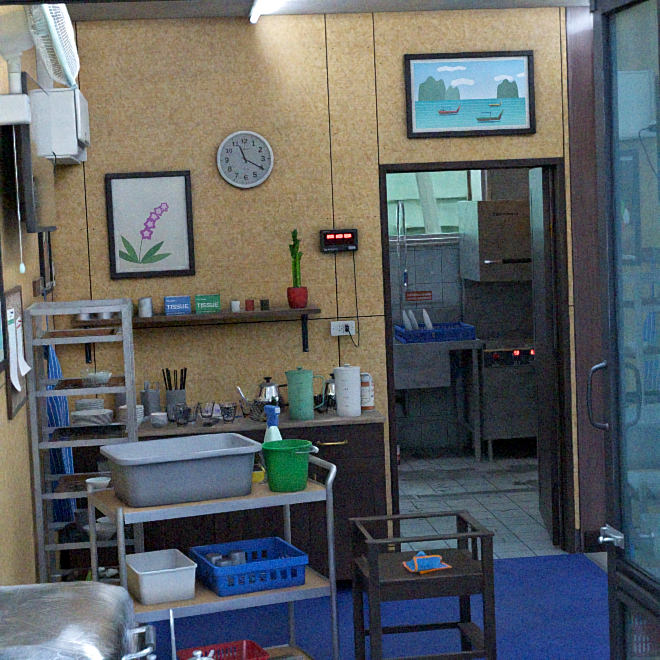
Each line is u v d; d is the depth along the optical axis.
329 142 7.134
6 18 4.453
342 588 6.950
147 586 5.023
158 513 4.911
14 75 4.495
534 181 7.905
